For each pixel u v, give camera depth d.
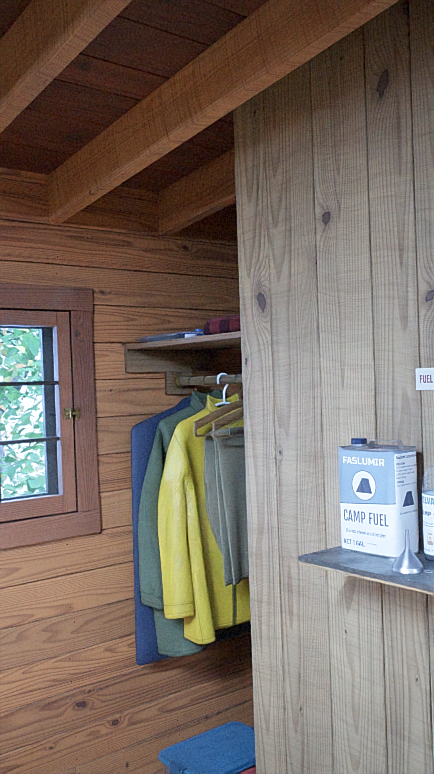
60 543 2.628
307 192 2.008
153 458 2.580
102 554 2.733
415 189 1.738
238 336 2.282
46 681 2.589
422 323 1.735
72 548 2.657
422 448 1.752
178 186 2.802
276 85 2.088
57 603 2.618
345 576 1.948
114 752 2.757
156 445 2.602
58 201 2.561
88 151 2.388
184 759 2.761
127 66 1.956
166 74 2.010
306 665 2.072
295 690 2.110
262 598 2.206
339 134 1.913
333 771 2.011
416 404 1.756
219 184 2.612
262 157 2.142
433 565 1.595
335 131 1.923
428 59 1.699
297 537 2.083
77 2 1.470
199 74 1.927
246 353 2.225
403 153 1.761
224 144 2.516
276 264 2.112
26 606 2.546
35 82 1.658
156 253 2.902
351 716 1.948
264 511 2.186
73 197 2.476
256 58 1.756
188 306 2.996
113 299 2.778
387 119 1.794
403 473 1.673
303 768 2.096
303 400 2.047
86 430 2.679
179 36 1.836
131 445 2.688
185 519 2.509
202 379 2.798
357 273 1.882
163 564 2.528
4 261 2.514
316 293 1.998
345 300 1.916
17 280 2.542
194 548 2.528
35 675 2.563
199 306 3.030
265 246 2.145
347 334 1.915
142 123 2.141
